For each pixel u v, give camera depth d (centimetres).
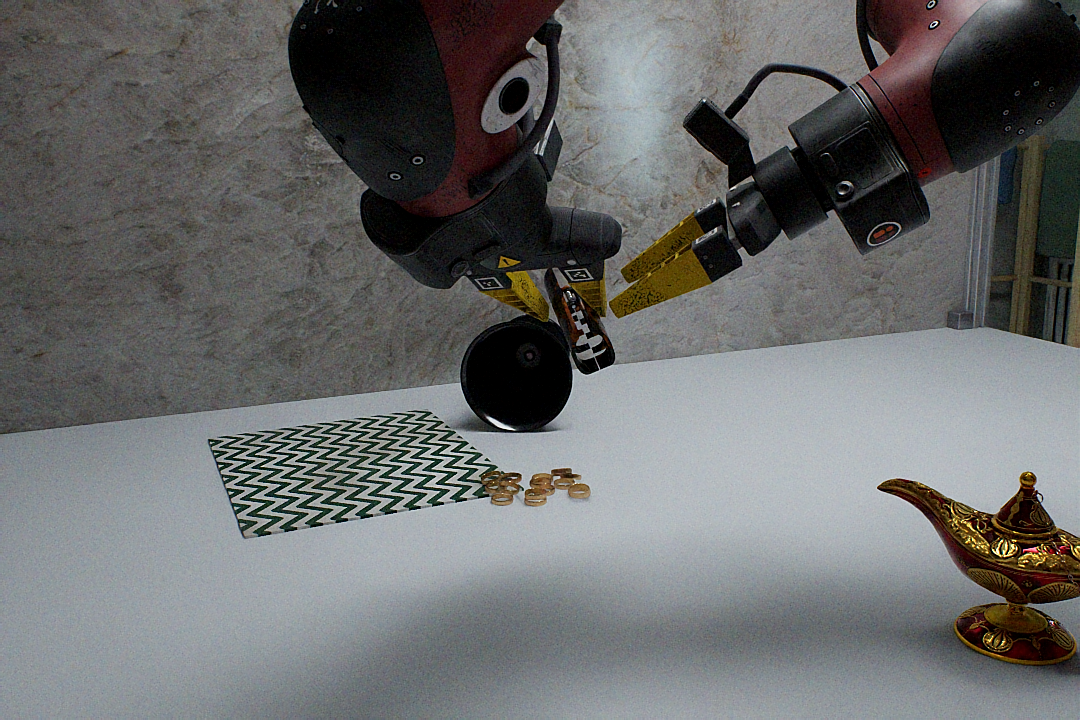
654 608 73.9
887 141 64.4
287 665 67.3
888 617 71.7
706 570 79.9
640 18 139.0
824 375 139.5
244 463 107.8
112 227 121.3
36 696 64.4
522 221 59.6
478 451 109.8
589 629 71.1
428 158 51.0
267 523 91.1
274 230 127.9
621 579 78.7
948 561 80.4
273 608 75.5
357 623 72.8
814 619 71.7
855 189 64.6
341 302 132.8
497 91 51.5
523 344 131.9
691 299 151.0
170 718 61.6
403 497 96.7
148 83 119.4
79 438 119.3
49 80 115.8
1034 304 293.9
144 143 120.6
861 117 65.0
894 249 162.0
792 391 131.7
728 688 63.3
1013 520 65.5
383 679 65.3
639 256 78.4
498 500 96.0
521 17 50.2
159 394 127.2
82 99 117.4
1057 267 275.8
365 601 76.2
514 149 56.5
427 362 138.7
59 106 116.7
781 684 63.6
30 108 115.7
